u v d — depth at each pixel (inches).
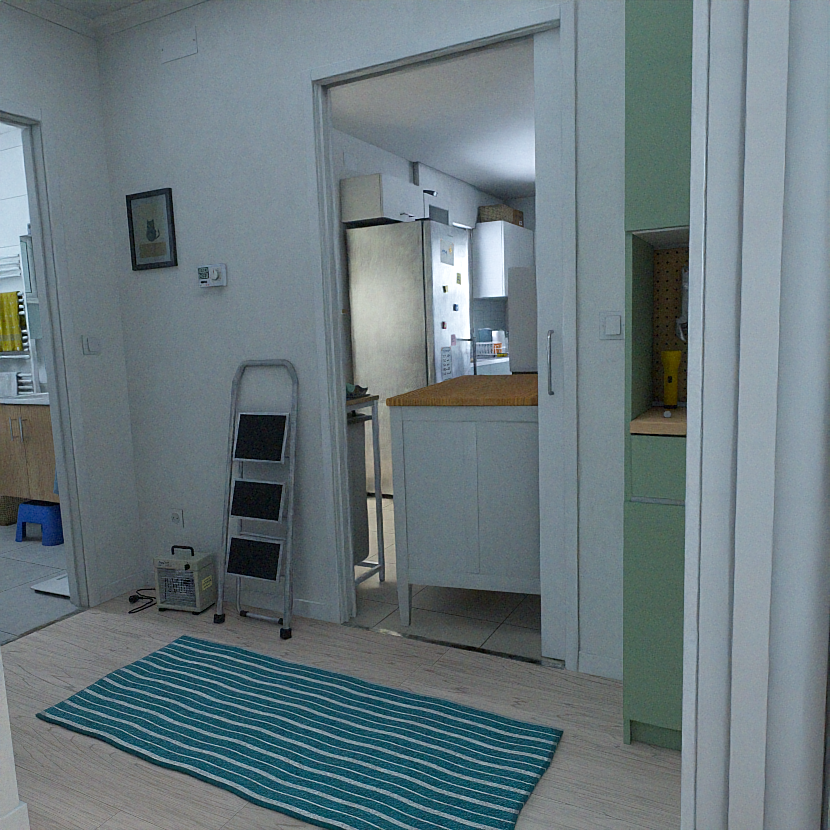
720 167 22.06
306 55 97.77
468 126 181.56
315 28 96.52
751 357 21.94
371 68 93.27
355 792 67.81
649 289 76.84
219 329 112.18
